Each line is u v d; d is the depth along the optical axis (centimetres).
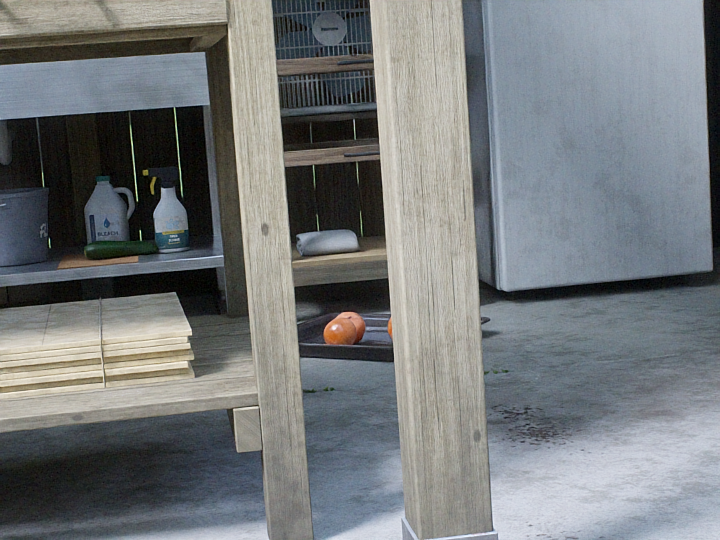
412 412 153.4
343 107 406.0
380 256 363.8
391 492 207.8
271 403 183.3
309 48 402.5
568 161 363.6
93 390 191.9
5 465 239.3
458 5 148.4
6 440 257.3
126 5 173.3
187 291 427.8
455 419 154.2
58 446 250.0
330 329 317.1
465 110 150.0
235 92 177.3
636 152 366.2
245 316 245.9
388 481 213.7
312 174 427.6
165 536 194.4
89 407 181.3
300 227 429.1
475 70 375.0
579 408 251.0
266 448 183.9
